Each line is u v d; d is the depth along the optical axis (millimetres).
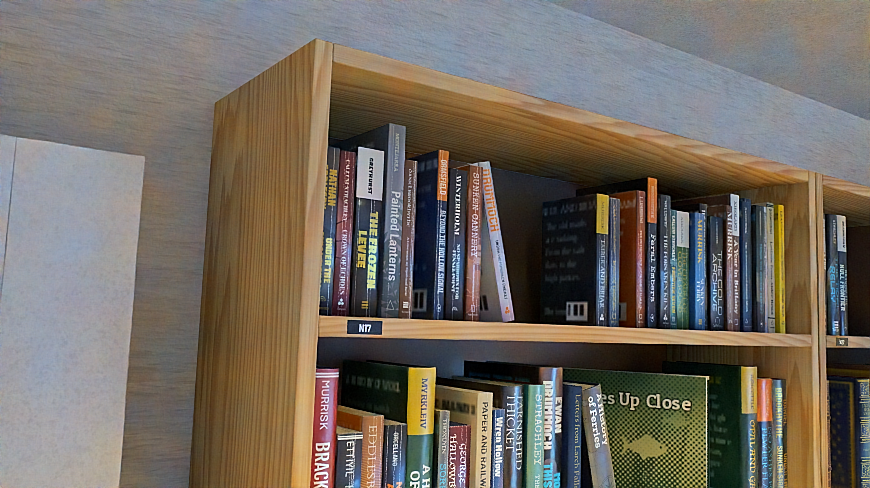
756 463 1173
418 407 825
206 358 917
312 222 729
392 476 801
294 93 774
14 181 712
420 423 825
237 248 866
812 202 1255
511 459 889
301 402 709
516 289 1245
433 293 841
